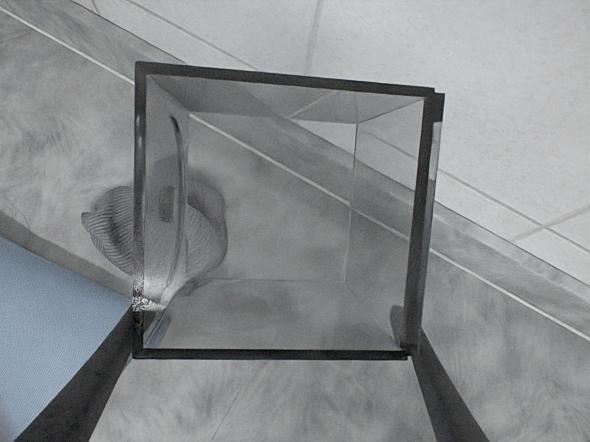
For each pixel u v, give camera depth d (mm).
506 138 237
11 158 370
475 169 275
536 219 287
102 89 400
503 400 348
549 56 183
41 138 378
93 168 374
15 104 386
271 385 333
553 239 296
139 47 349
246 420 324
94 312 310
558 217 273
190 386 327
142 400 320
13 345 289
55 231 354
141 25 335
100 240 338
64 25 377
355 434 328
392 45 222
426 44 210
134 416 317
